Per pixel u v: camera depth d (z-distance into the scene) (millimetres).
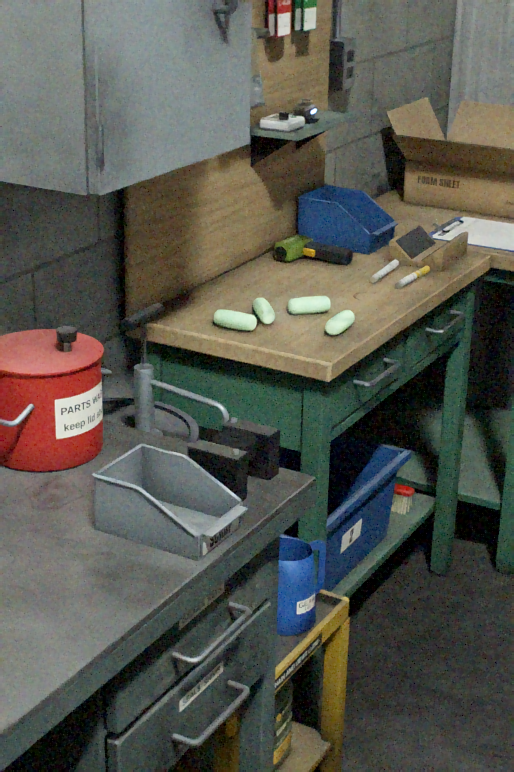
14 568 1651
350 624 3203
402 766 2716
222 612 1791
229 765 2198
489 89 3914
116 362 2705
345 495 3235
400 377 2867
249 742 2047
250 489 1864
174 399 2703
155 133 2043
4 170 2024
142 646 1565
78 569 1652
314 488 1908
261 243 3064
